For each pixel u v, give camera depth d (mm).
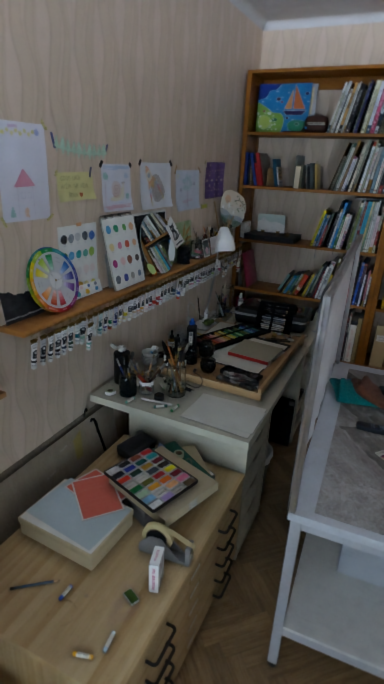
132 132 1901
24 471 1665
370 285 2957
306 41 2909
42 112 1440
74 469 1927
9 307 1469
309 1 2551
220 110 2645
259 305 2850
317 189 2959
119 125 1812
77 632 1210
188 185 2465
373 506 1390
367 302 3002
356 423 1804
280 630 1550
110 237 1855
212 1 2295
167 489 1554
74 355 1850
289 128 2984
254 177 3065
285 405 2818
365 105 2644
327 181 3130
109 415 2128
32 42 1351
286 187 3042
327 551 1847
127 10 1714
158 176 2159
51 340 1518
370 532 1293
